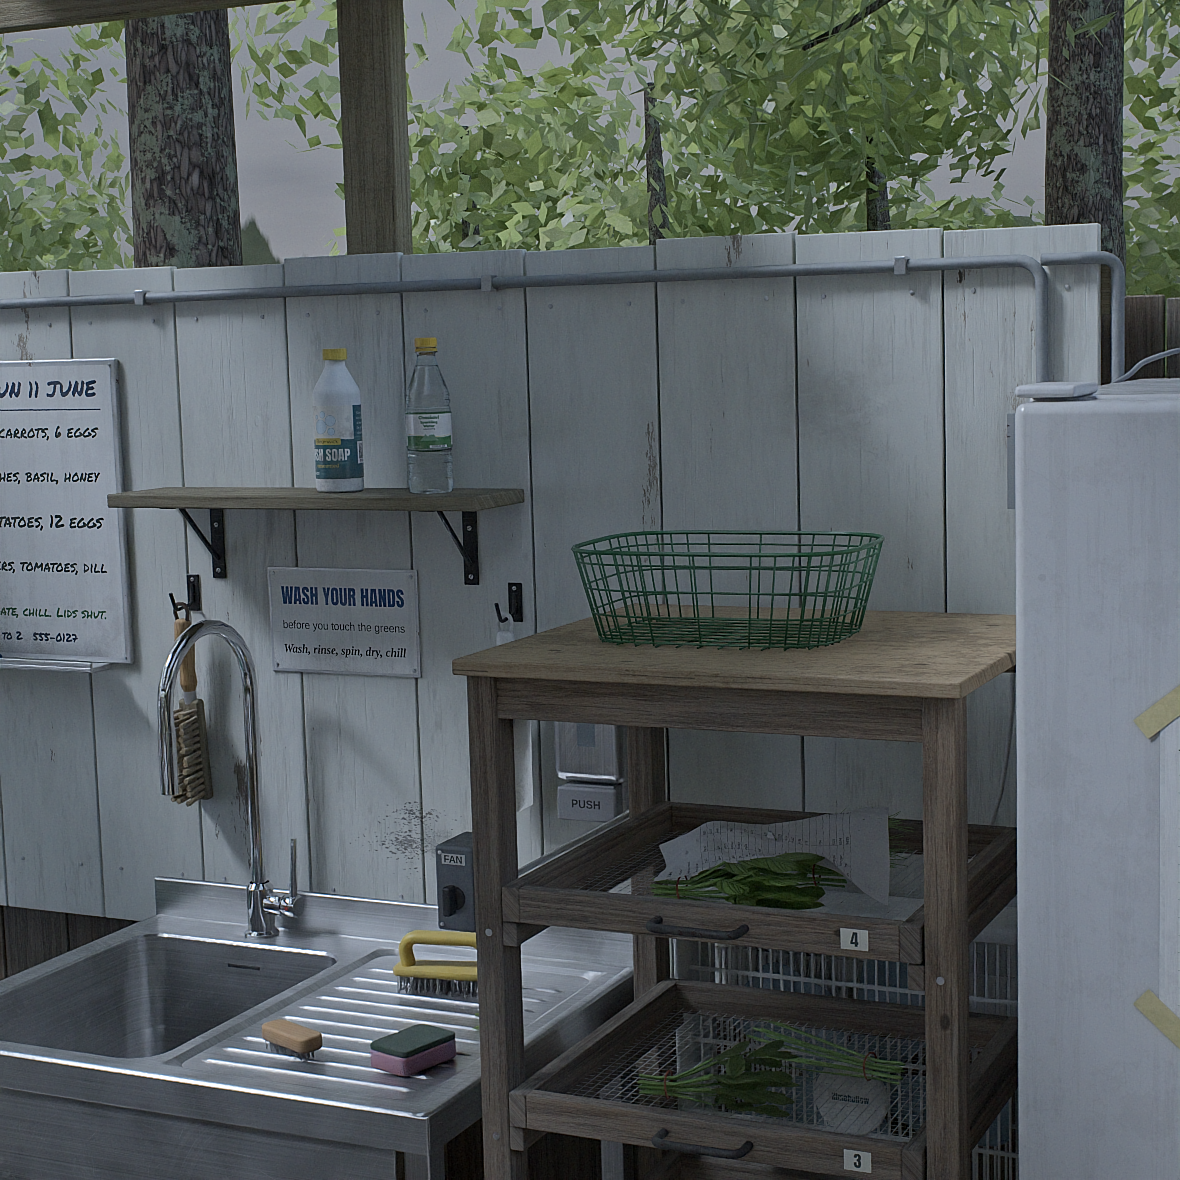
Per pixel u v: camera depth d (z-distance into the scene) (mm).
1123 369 2597
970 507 2691
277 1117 2507
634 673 2232
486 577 3007
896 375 2712
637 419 2876
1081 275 2596
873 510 2747
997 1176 2874
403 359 3026
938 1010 2146
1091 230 2584
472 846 2370
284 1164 2518
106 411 3247
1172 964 1991
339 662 3127
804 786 2847
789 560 2806
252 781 3148
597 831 2676
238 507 2995
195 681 3216
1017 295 2633
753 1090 2414
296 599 3146
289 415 3120
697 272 2795
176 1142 2585
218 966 3166
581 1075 2498
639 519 2893
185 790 3216
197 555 3219
